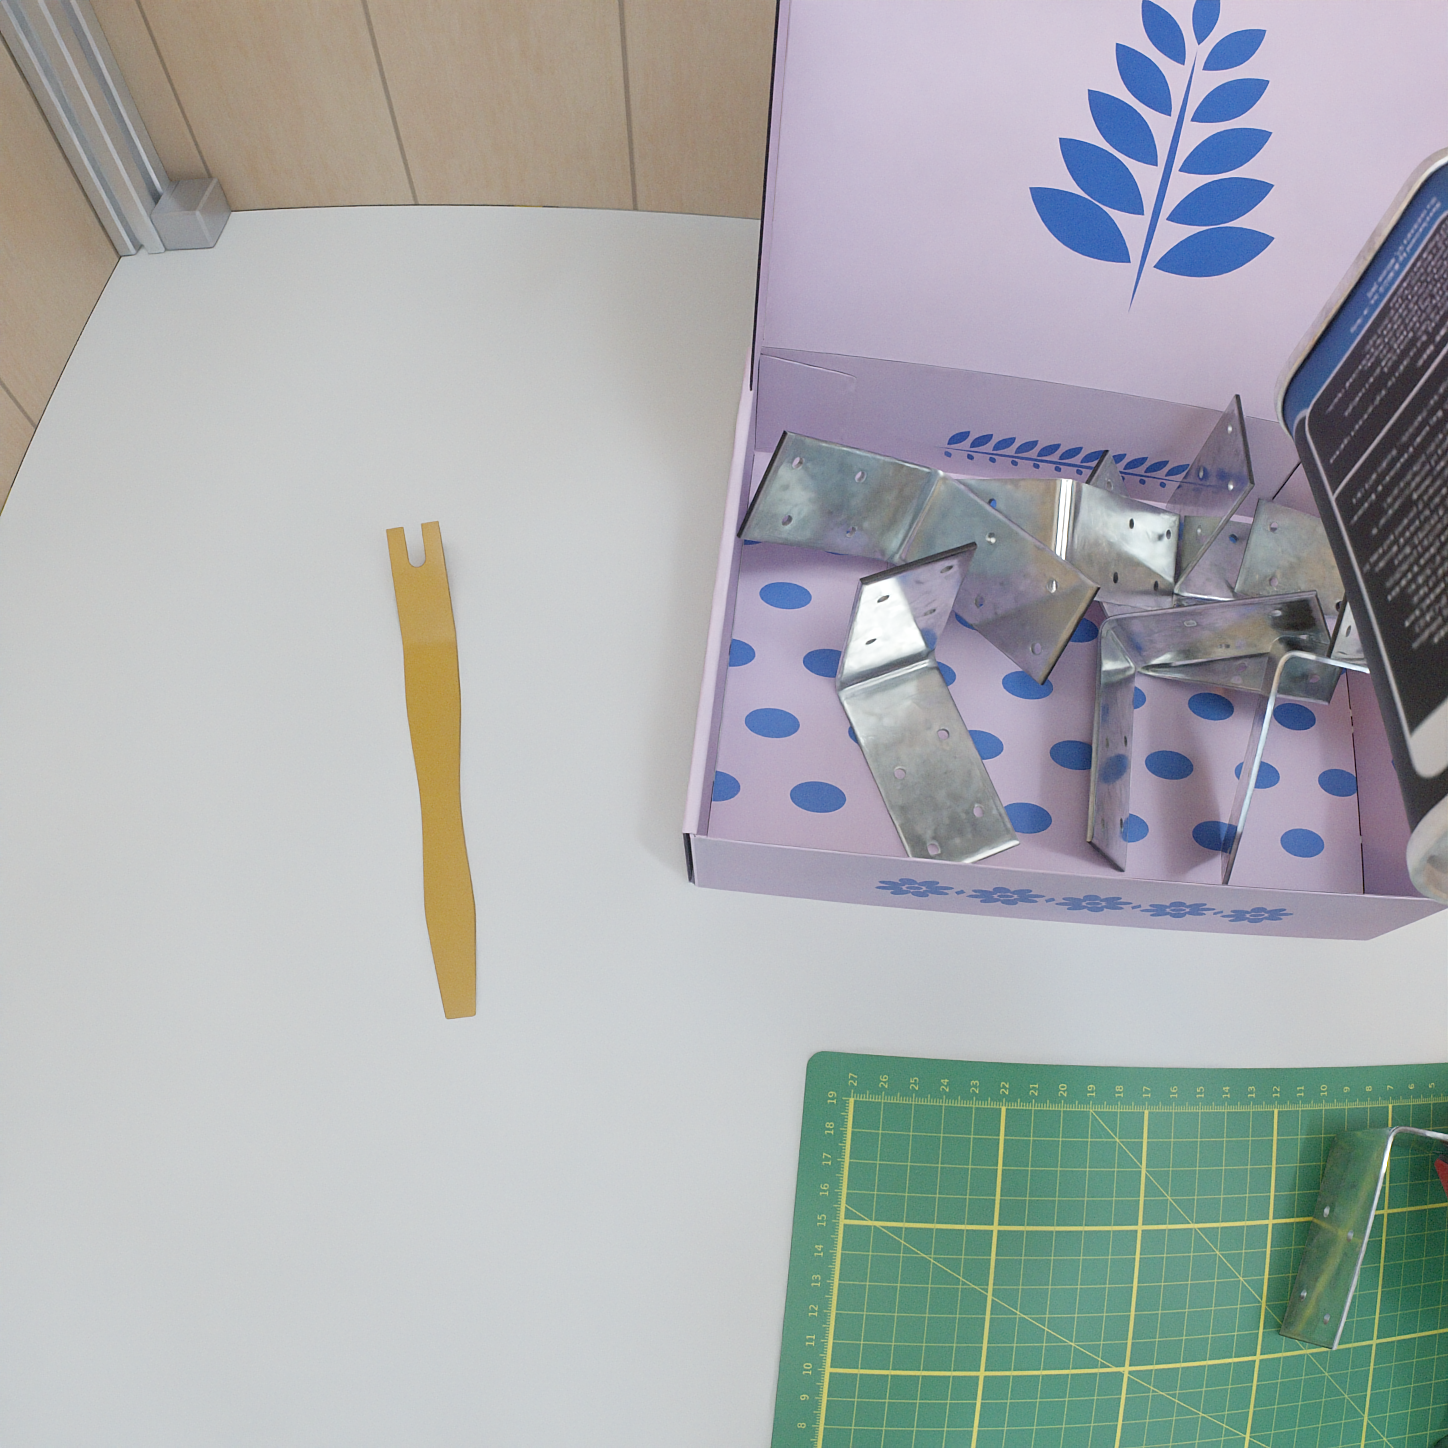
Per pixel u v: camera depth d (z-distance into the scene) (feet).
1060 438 1.314
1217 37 0.873
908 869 1.044
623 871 1.217
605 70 1.335
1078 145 0.992
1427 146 0.907
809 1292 1.046
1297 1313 1.001
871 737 1.270
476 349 1.480
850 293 1.159
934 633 1.243
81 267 1.461
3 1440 0.922
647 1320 1.039
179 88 1.337
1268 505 1.301
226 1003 1.145
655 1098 1.128
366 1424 0.978
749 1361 1.025
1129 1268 1.054
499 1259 1.058
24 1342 0.971
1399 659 0.464
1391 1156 1.091
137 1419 0.952
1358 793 1.264
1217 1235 1.065
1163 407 1.227
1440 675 0.431
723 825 1.236
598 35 1.279
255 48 1.280
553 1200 1.084
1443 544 0.446
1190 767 1.273
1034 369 1.207
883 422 1.331
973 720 1.289
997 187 1.042
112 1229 1.037
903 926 1.202
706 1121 1.120
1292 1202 1.076
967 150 1.014
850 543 1.264
